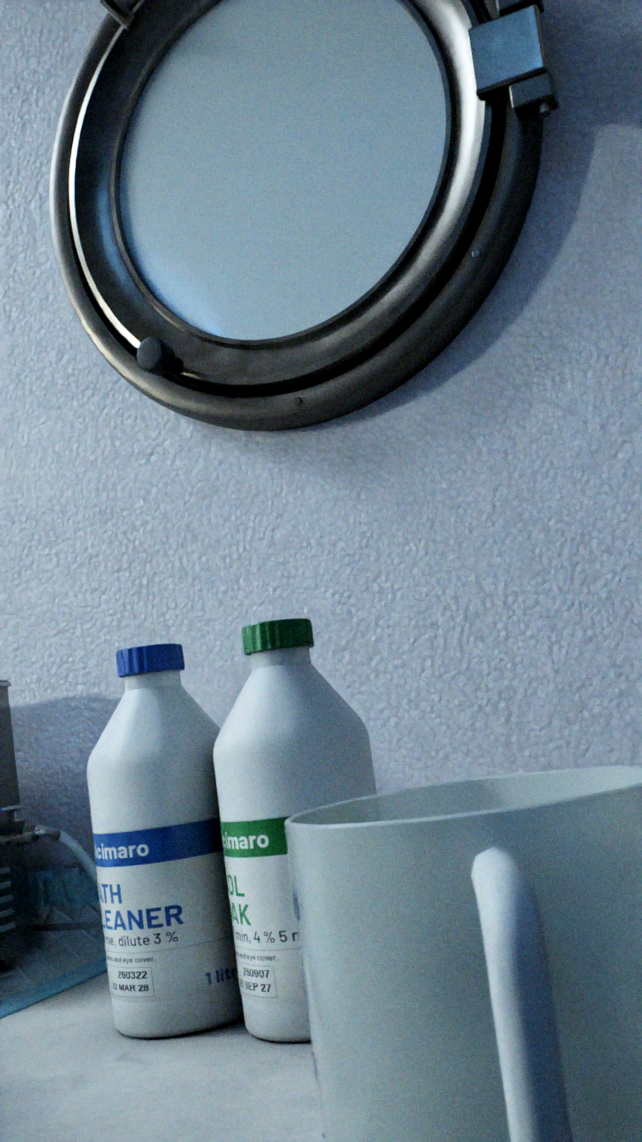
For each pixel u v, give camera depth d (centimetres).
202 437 85.8
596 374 74.0
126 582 88.2
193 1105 46.9
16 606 92.3
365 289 79.0
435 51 76.7
